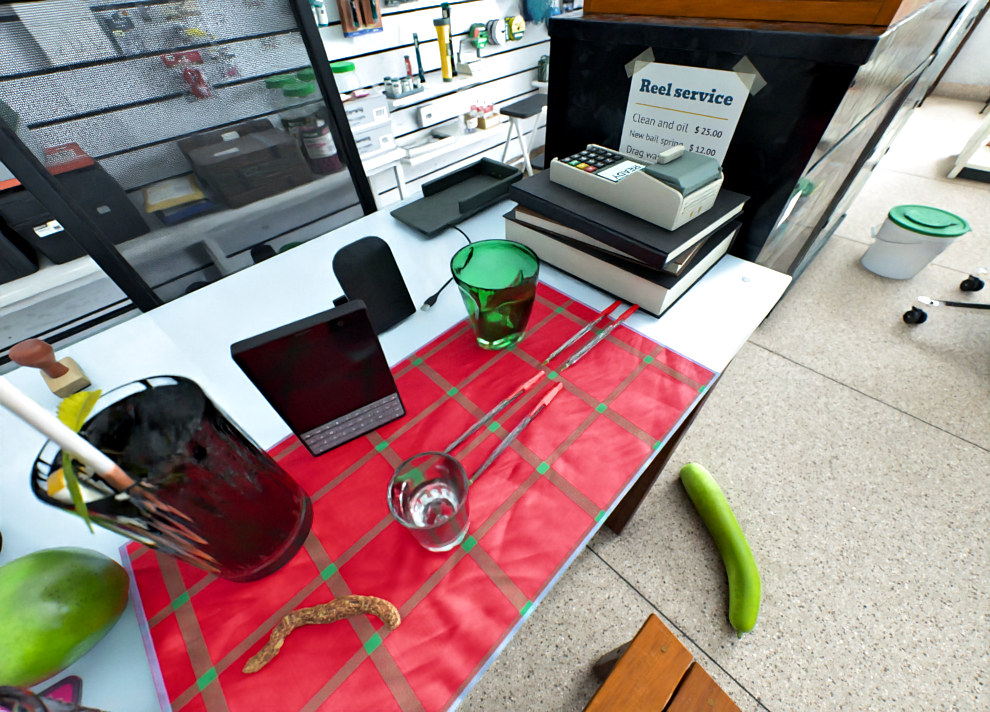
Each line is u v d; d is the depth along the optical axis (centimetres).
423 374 39.9
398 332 45.5
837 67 37.5
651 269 42.9
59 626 21.5
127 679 24.5
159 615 26.3
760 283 48.1
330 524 29.8
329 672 23.7
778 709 75.3
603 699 44.9
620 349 40.8
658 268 39.9
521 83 219.0
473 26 180.2
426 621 25.2
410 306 46.0
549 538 28.3
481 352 41.6
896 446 111.0
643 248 40.0
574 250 47.6
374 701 22.7
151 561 28.7
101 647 25.8
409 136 178.8
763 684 77.8
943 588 87.2
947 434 112.7
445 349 42.2
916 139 259.2
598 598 89.4
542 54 219.0
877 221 192.7
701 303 46.2
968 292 153.8
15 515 32.4
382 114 144.0
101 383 42.3
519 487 31.1
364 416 33.4
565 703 77.5
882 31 35.9
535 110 193.3
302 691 23.1
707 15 46.4
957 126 270.9
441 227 58.9
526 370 39.5
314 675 23.6
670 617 86.2
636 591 89.9
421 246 58.3
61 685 23.8
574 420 35.1
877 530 96.2
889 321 145.1
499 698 78.5
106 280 135.3
